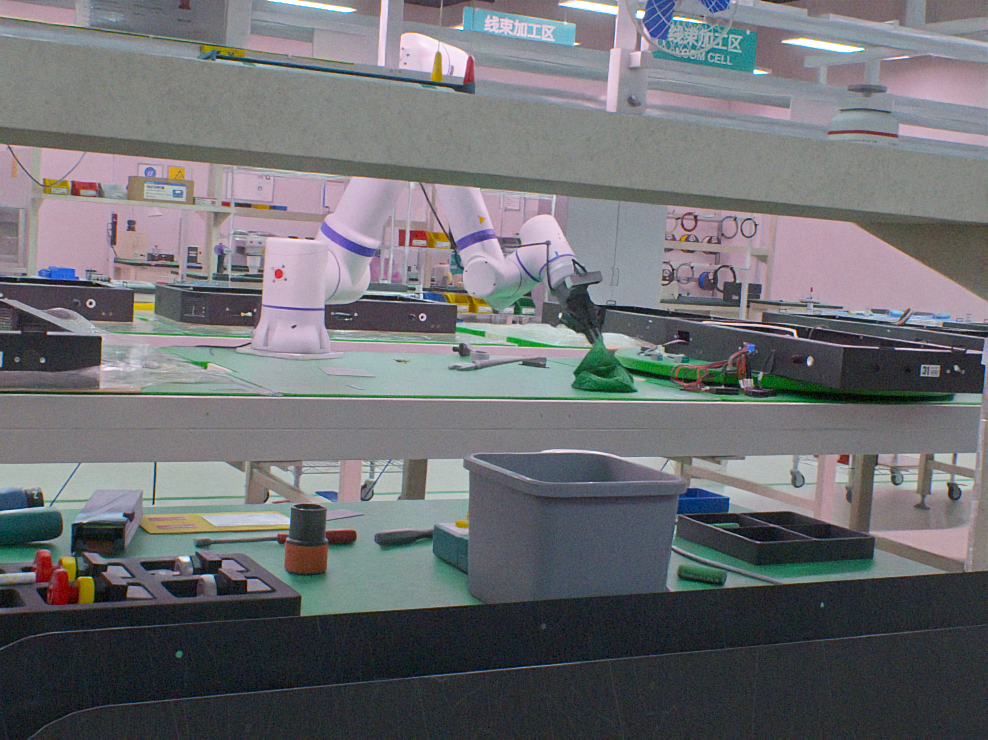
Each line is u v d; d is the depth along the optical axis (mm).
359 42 4447
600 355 3306
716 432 3251
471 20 10782
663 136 1194
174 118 998
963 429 3626
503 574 1230
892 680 1003
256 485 5149
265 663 927
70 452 2564
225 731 771
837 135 1462
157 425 2634
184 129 1002
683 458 3374
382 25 3253
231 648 916
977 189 1372
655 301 10924
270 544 1446
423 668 981
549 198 10697
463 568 1383
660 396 3233
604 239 10641
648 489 1206
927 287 12543
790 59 14248
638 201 1461
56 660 864
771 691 951
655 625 1075
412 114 1083
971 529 2193
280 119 1034
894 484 7405
